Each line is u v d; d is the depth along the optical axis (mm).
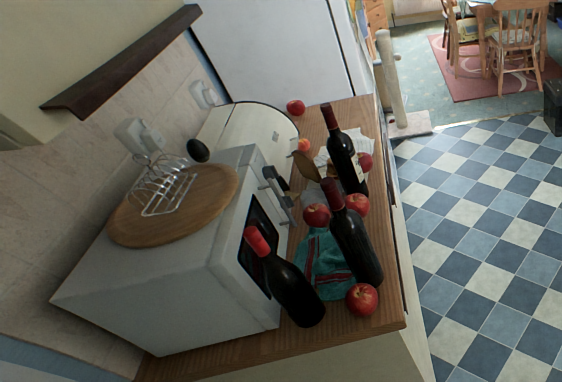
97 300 620
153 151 920
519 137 3005
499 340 1835
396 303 905
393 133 3029
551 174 2687
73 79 474
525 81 3681
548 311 1944
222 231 711
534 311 1944
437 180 2649
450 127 3116
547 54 4074
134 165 894
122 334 695
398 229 1620
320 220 1035
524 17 2965
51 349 626
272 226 937
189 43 1276
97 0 547
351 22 1503
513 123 3150
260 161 937
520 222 2369
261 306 774
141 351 789
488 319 1914
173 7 729
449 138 3004
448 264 2150
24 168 656
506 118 3205
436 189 2584
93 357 684
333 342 855
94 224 750
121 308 649
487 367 1742
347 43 1488
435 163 2782
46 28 462
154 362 783
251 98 1503
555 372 1724
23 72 421
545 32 3533
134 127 880
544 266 2139
